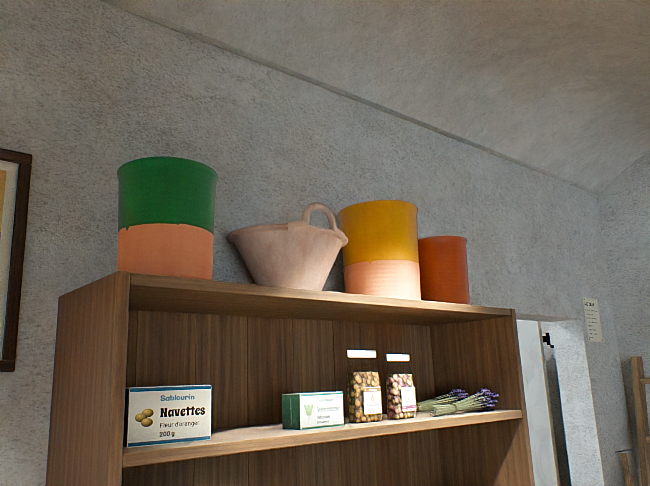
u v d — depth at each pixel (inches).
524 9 68.34
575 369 104.74
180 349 52.53
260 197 62.69
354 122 75.21
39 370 45.10
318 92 71.92
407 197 79.27
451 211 85.37
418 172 82.03
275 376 58.66
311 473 59.16
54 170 48.92
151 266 43.02
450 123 85.81
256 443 41.93
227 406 54.47
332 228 53.02
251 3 60.28
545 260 100.80
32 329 45.36
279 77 68.10
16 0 49.71
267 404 57.38
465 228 86.85
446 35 71.97
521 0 66.43
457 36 72.52
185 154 57.62
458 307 60.91
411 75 76.03
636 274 111.84
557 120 94.90
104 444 35.79
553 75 83.72
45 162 48.57
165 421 40.70
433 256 67.34
